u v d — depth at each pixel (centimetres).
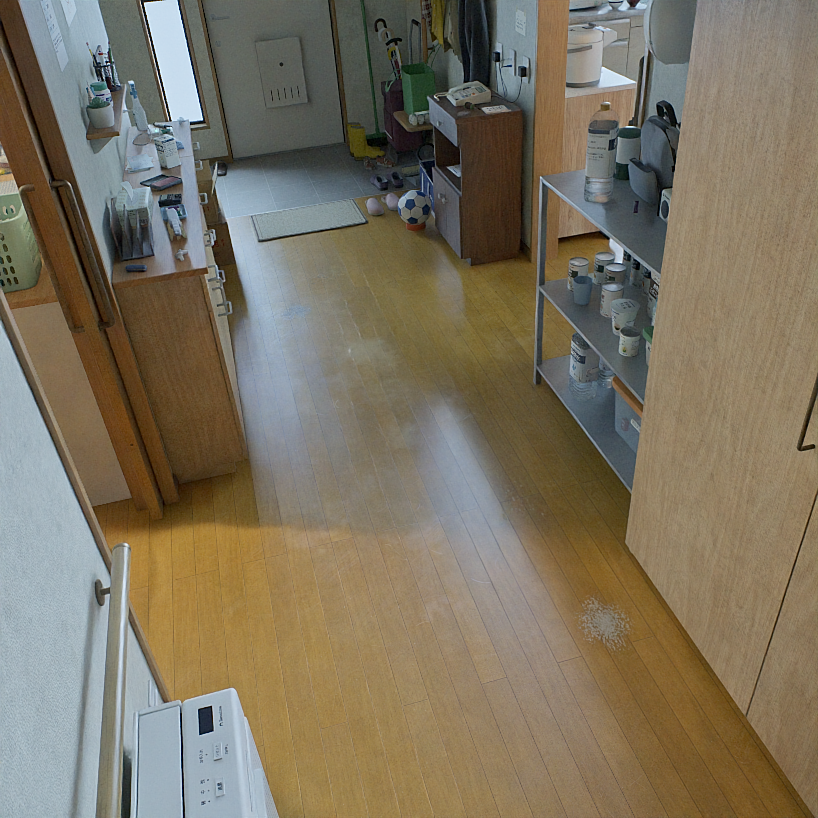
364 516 274.3
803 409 153.4
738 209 160.3
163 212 289.7
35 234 216.2
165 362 265.1
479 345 362.1
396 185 533.5
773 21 139.9
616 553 252.8
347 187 542.5
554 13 358.2
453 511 273.5
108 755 120.1
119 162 327.2
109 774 117.6
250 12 556.2
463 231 416.7
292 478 293.4
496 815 187.5
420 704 213.0
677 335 193.6
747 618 188.8
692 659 219.0
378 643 230.1
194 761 142.1
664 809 186.1
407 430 313.0
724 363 176.4
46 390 257.1
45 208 210.8
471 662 222.8
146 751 144.5
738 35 149.6
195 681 223.5
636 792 189.8
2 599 106.3
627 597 238.1
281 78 578.8
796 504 161.6
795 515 162.6
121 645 137.5
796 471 159.4
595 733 202.9
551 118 385.8
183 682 223.5
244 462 303.0
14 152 208.3
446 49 471.4
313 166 583.4
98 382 251.6
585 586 242.6
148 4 539.3
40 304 240.7
